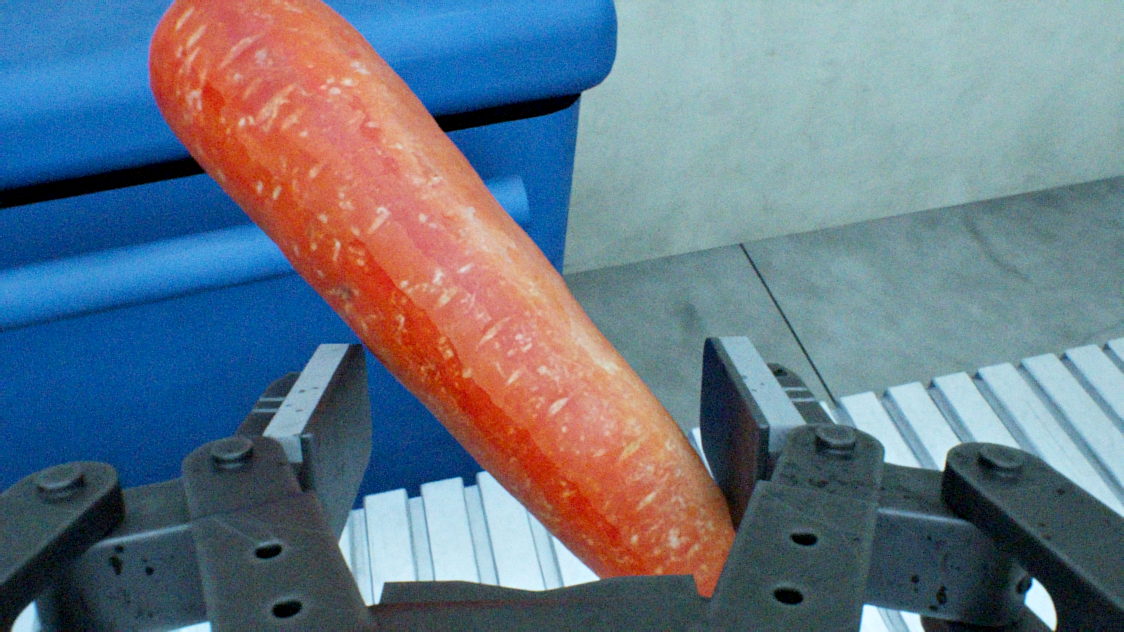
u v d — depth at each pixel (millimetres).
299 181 137
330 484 121
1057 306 1740
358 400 142
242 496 95
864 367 1632
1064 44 1699
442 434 727
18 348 521
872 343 1675
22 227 456
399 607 79
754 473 116
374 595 440
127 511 102
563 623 77
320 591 72
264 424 124
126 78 420
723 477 135
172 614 101
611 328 1711
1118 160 1999
